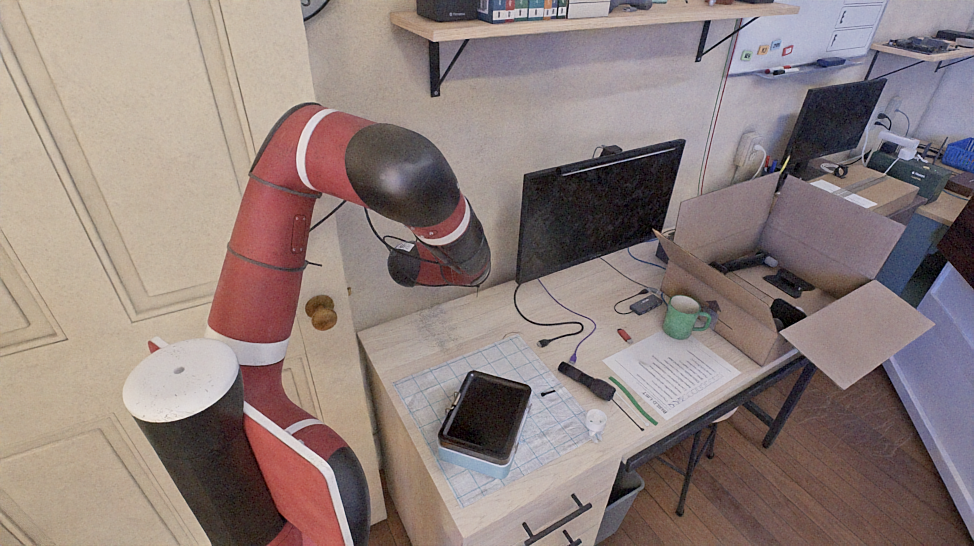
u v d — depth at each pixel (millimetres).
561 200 1262
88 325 862
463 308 1421
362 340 1304
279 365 671
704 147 1821
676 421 1134
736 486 1778
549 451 1045
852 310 1276
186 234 869
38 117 684
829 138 1970
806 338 1186
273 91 811
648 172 1380
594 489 1124
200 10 718
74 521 1069
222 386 374
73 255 794
